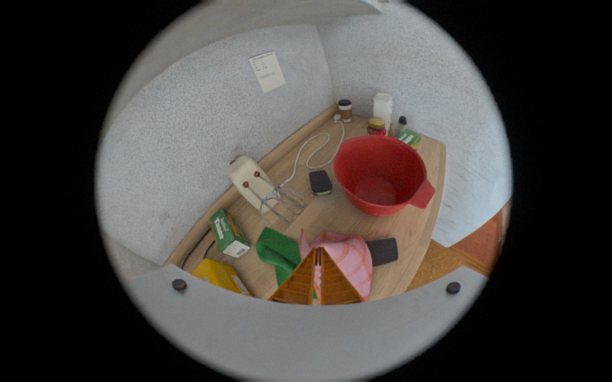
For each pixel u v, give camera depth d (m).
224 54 0.255
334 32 0.359
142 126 0.181
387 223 0.310
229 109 0.367
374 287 0.226
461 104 0.224
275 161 0.574
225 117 0.371
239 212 0.466
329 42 0.419
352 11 0.195
